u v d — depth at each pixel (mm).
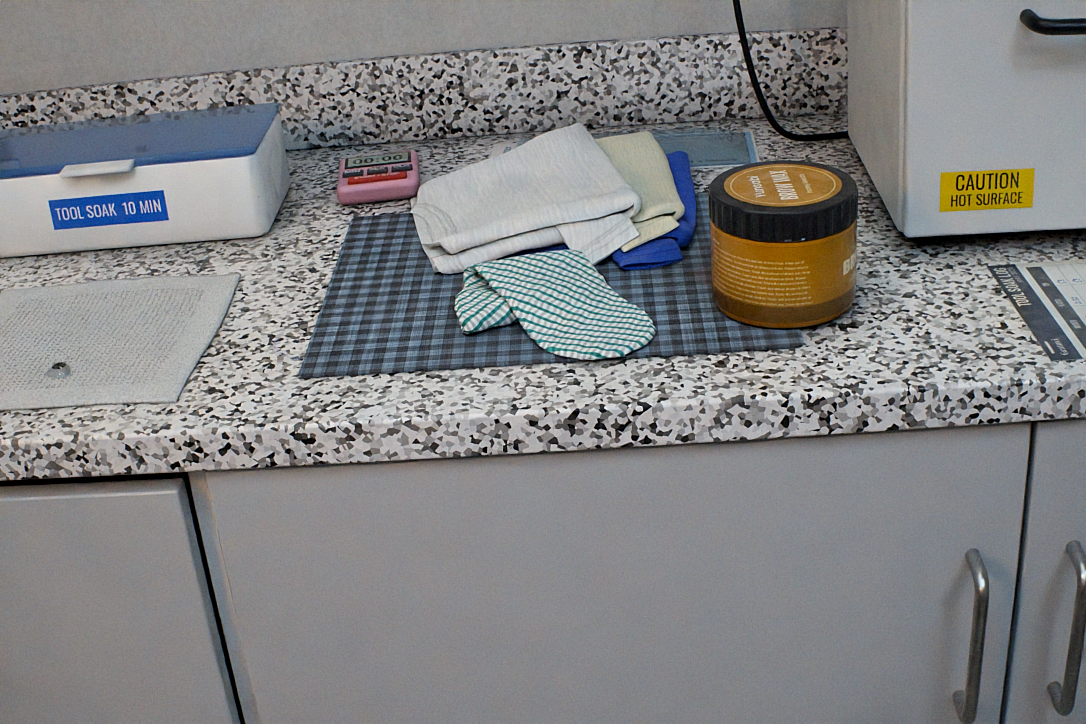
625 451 936
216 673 1026
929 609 987
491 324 1006
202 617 1004
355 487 953
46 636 1017
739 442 931
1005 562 968
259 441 928
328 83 1364
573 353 963
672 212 1115
